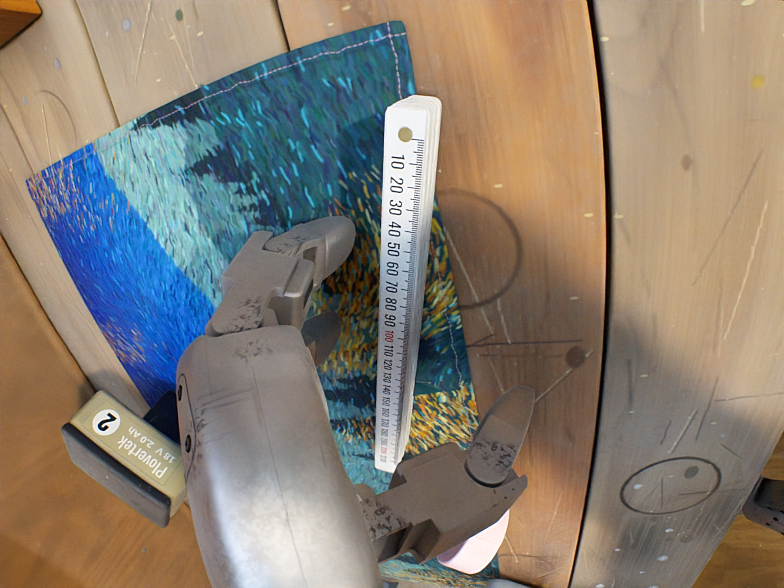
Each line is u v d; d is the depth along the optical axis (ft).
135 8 0.605
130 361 1.206
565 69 0.504
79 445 0.868
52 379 1.260
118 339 1.161
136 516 1.511
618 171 0.554
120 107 0.727
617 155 0.543
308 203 0.721
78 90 0.730
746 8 0.390
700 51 0.432
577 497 0.955
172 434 1.091
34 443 1.155
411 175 0.526
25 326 1.179
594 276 0.648
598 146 0.544
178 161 0.749
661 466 0.827
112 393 1.403
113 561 1.352
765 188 0.487
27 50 0.709
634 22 0.443
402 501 0.348
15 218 1.045
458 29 0.516
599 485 0.912
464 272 0.713
